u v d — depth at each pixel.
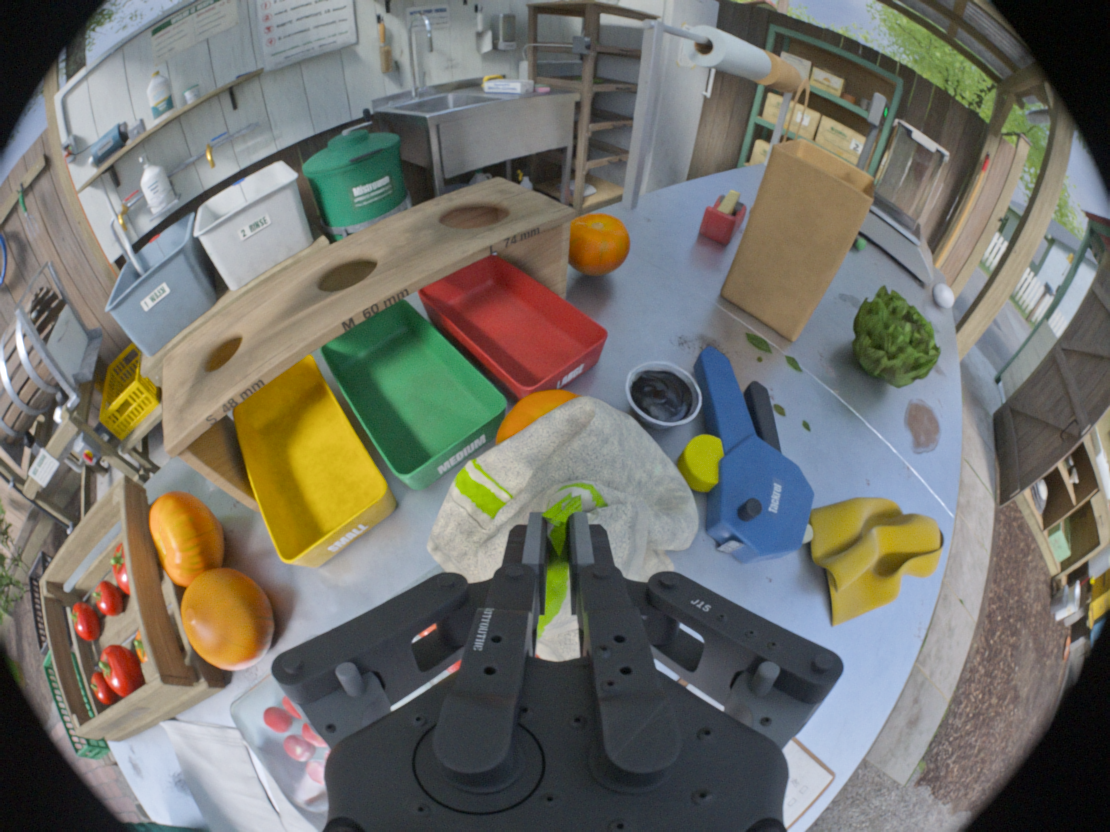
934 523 0.223
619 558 0.161
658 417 0.329
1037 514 0.821
